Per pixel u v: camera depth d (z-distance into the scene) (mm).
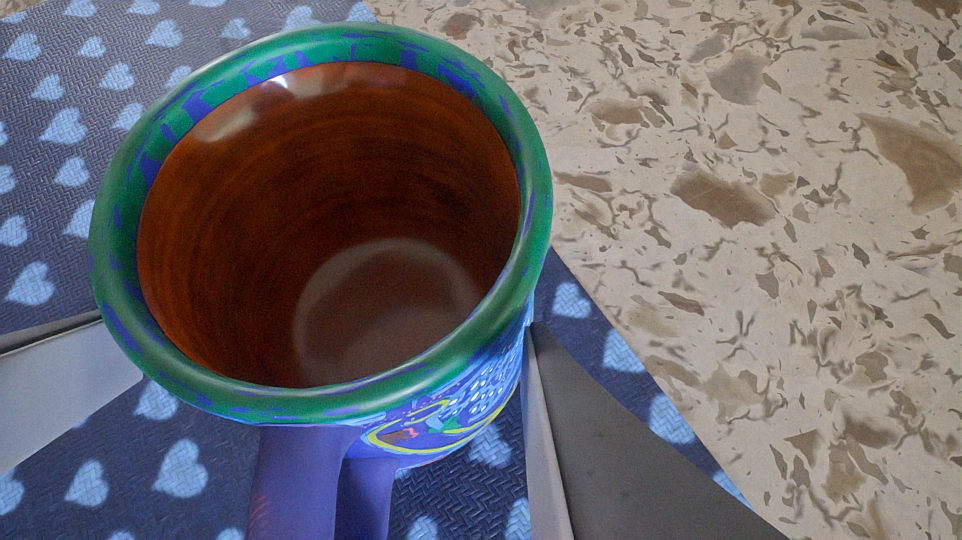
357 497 141
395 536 169
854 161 219
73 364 106
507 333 111
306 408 96
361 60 138
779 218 210
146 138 122
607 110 234
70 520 175
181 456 181
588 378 88
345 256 197
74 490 178
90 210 222
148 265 121
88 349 110
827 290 198
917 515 168
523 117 120
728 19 252
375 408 97
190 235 139
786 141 224
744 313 196
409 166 169
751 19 252
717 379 187
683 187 217
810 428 179
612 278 203
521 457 177
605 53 247
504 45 251
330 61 138
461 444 158
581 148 227
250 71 133
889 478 172
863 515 168
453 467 177
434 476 176
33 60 256
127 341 103
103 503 177
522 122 119
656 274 203
